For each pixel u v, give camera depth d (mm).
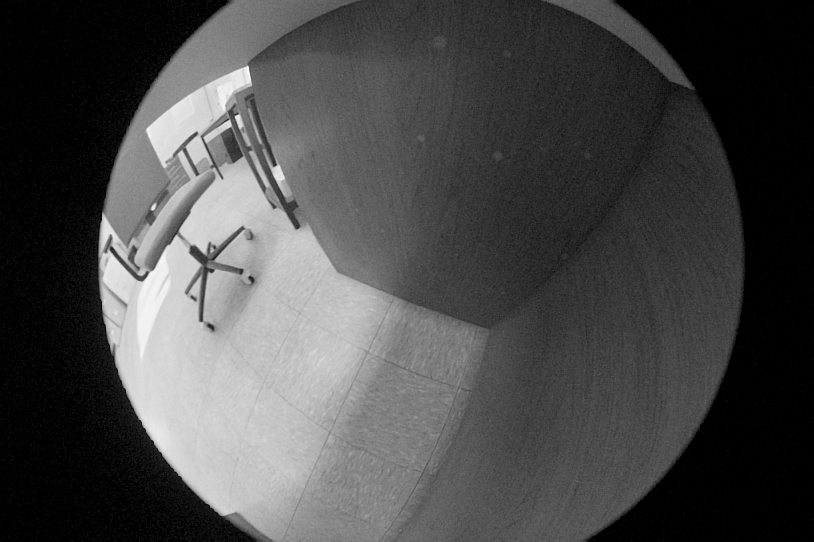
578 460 65
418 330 592
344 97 174
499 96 130
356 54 122
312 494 218
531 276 317
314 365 502
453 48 102
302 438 351
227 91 511
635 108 58
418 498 265
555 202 194
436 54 112
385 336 577
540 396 188
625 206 130
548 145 148
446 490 222
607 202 154
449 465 307
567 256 246
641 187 100
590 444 68
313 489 234
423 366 527
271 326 558
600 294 155
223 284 633
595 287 168
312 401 433
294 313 598
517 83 112
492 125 158
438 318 617
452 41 96
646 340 71
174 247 769
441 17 75
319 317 598
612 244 150
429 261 404
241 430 293
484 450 228
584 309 178
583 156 135
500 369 368
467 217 274
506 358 365
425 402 463
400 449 373
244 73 841
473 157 197
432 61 120
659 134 53
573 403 124
